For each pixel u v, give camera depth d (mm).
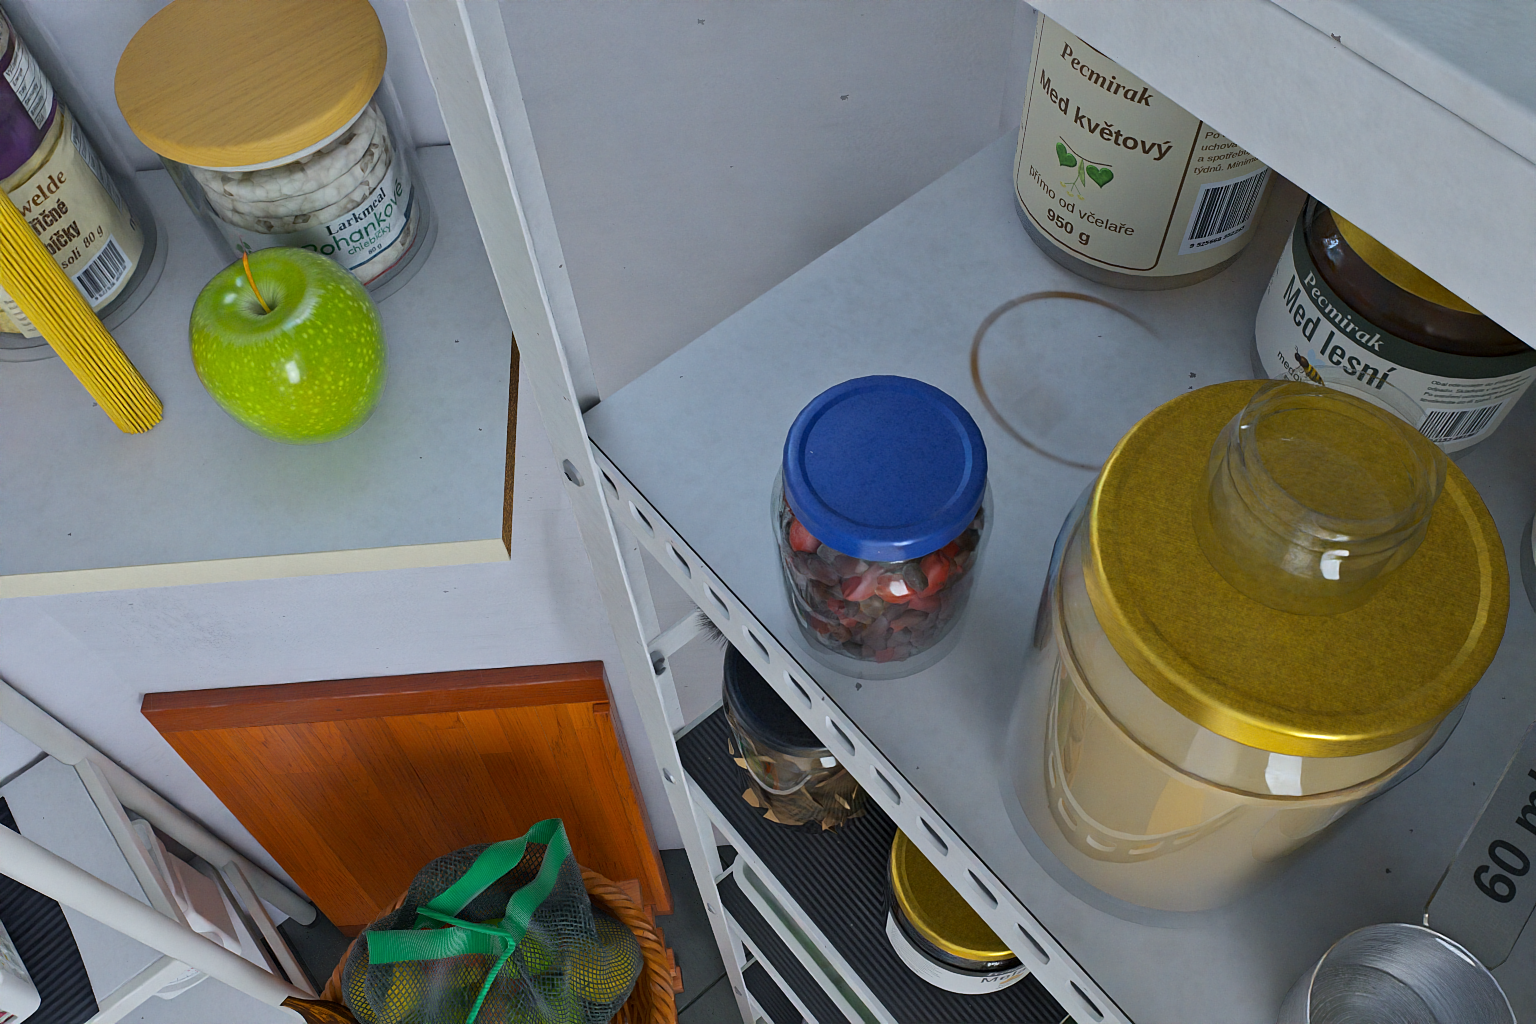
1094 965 353
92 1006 1004
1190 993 348
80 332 494
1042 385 453
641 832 1390
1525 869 328
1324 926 356
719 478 438
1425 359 378
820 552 363
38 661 1046
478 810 1348
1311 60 115
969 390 453
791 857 690
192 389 558
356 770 1259
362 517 521
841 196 681
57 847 1074
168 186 622
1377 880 362
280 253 501
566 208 676
